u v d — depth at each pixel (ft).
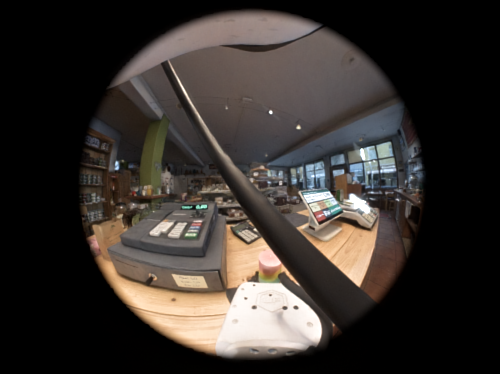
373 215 0.905
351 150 9.529
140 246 0.388
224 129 7.925
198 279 0.412
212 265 0.490
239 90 3.808
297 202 7.680
